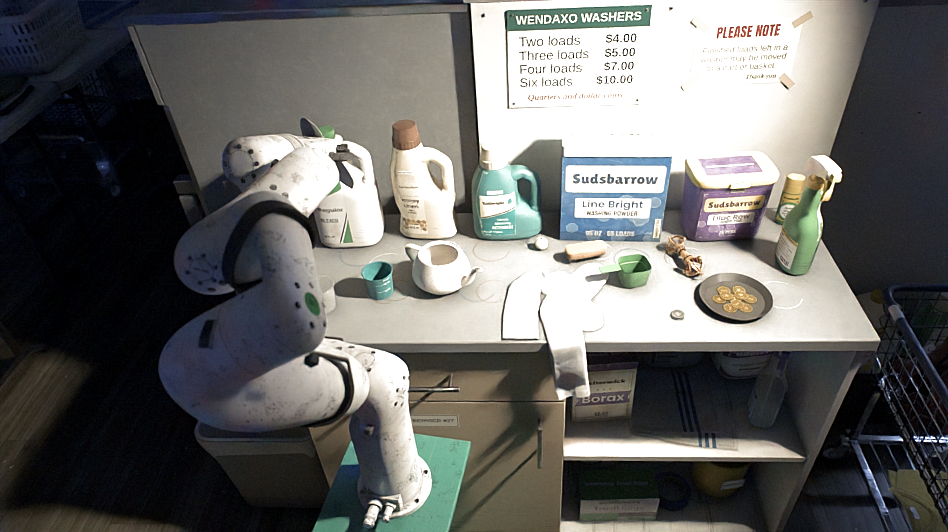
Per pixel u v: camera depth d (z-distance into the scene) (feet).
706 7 4.422
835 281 4.605
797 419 5.239
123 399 7.984
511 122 5.029
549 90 4.834
